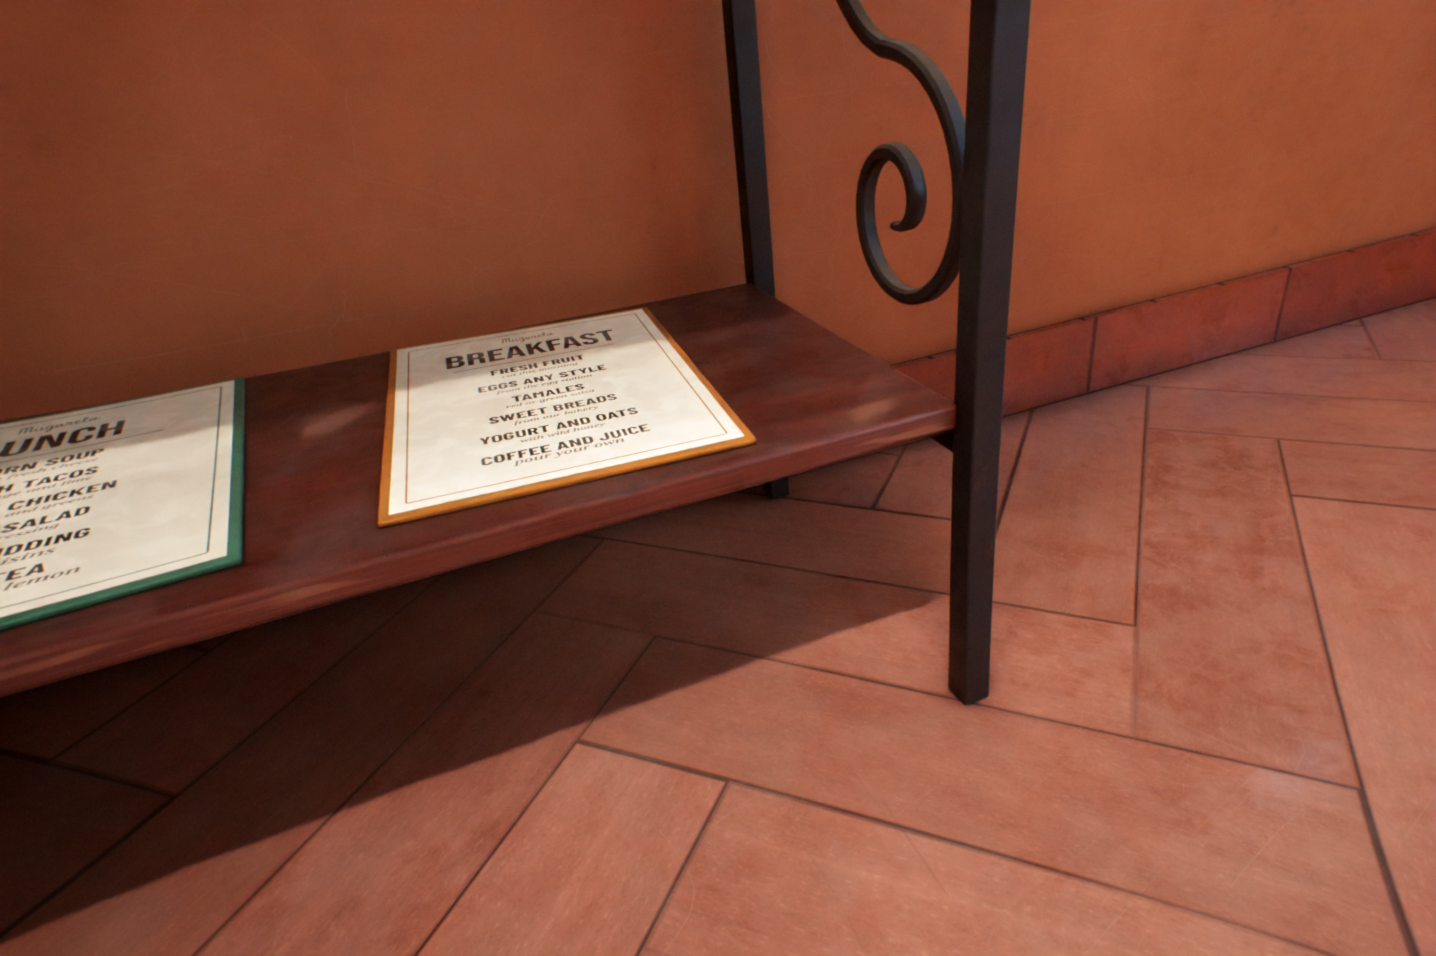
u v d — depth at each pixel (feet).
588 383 2.070
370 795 2.073
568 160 2.546
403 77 2.317
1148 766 1.956
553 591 2.726
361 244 2.432
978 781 1.951
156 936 1.823
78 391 2.331
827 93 2.762
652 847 1.871
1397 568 2.500
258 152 2.265
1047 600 2.486
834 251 2.989
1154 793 1.893
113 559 1.526
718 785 1.998
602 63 2.481
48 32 2.059
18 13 2.036
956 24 2.837
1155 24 3.119
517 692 2.333
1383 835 1.785
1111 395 3.631
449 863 1.887
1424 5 3.539
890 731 2.097
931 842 1.826
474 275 2.573
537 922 1.747
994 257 1.649
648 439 1.770
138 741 2.315
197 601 1.415
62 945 1.843
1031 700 2.152
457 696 2.342
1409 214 4.000
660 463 1.689
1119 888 1.711
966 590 1.995
